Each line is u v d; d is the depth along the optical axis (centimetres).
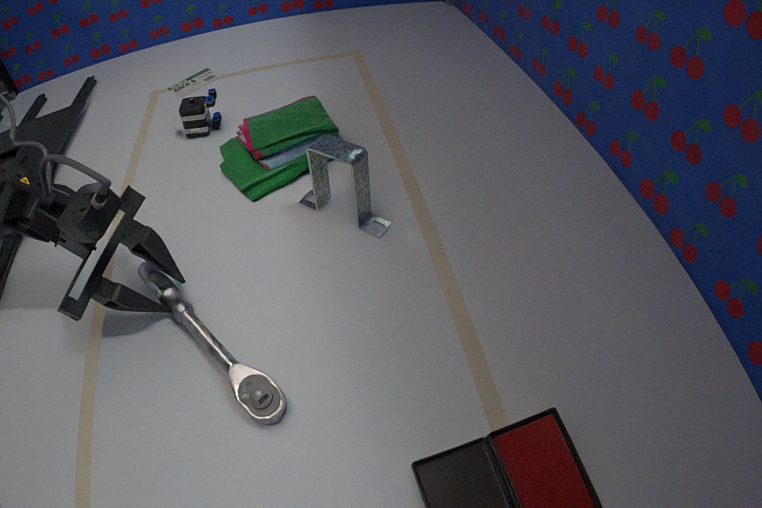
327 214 52.2
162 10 84.0
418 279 46.1
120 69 84.3
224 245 49.8
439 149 59.4
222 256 48.8
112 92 77.2
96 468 33.8
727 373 37.4
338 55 78.8
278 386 39.2
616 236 49.2
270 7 91.4
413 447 35.6
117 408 37.6
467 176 55.8
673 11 36.5
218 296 45.4
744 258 36.1
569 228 50.1
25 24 73.0
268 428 36.8
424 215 51.6
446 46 80.7
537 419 36.0
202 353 41.3
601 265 46.6
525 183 55.0
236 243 49.9
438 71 73.8
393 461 34.9
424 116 64.5
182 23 88.4
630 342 40.5
